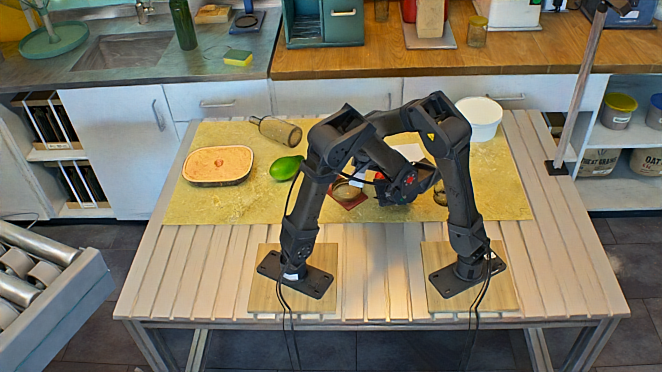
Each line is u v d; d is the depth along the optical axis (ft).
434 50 6.111
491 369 6.031
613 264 7.029
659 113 6.613
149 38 7.195
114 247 7.956
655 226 7.484
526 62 5.778
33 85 6.238
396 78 5.981
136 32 7.138
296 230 3.673
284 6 6.014
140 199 7.581
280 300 3.779
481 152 5.142
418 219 4.516
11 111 6.913
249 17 7.023
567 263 4.040
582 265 4.012
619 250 7.206
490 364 6.081
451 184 3.487
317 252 4.266
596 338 3.958
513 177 4.834
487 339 6.338
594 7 6.352
